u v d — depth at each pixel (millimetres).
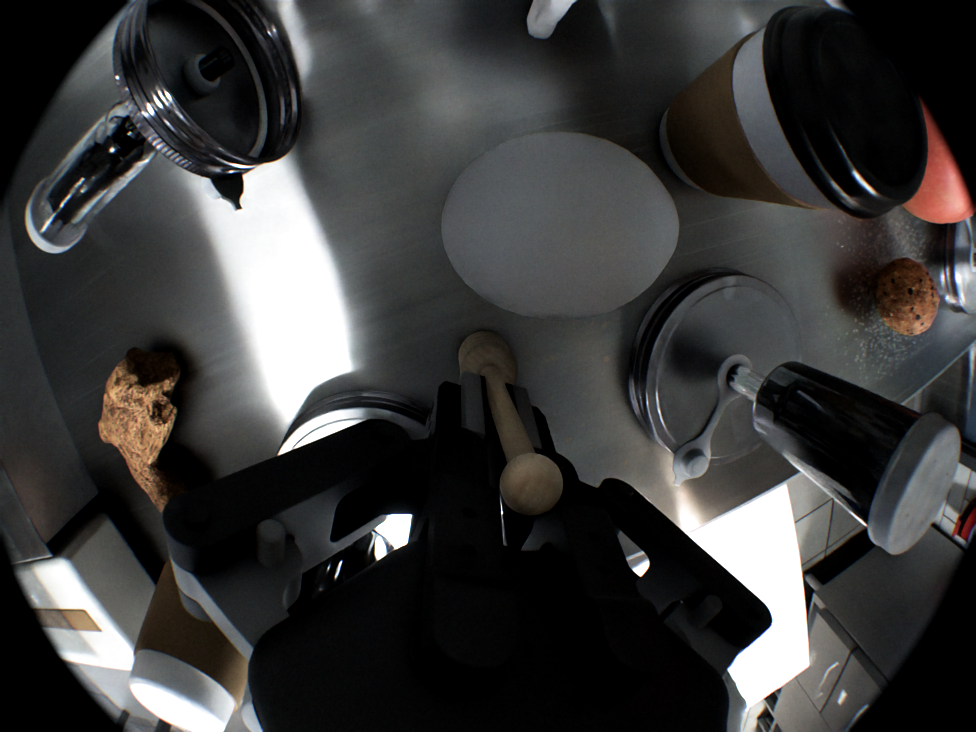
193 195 159
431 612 55
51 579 138
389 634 58
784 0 147
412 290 180
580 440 203
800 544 1429
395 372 188
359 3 143
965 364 999
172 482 178
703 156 133
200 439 189
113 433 154
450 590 59
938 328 211
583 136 125
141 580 189
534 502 83
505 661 51
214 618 58
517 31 153
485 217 123
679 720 53
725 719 54
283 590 63
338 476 83
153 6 80
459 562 68
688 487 216
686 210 179
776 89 78
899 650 828
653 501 216
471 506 81
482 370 160
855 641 1008
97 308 166
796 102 75
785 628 385
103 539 173
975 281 186
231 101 129
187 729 112
